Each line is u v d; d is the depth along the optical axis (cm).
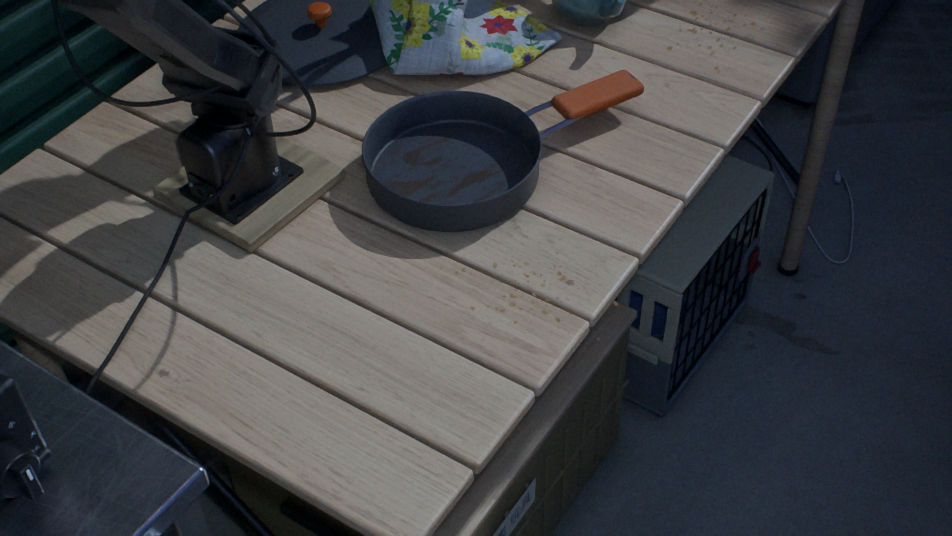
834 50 169.8
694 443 178.0
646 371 176.4
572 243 108.9
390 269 107.0
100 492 78.8
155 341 101.5
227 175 107.7
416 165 116.6
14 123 148.7
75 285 106.4
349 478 91.1
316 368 99.0
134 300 104.9
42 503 78.3
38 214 113.2
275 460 92.4
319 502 90.0
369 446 93.2
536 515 156.9
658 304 195.1
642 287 165.2
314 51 128.6
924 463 174.6
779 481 172.9
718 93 124.5
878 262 204.2
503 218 110.6
